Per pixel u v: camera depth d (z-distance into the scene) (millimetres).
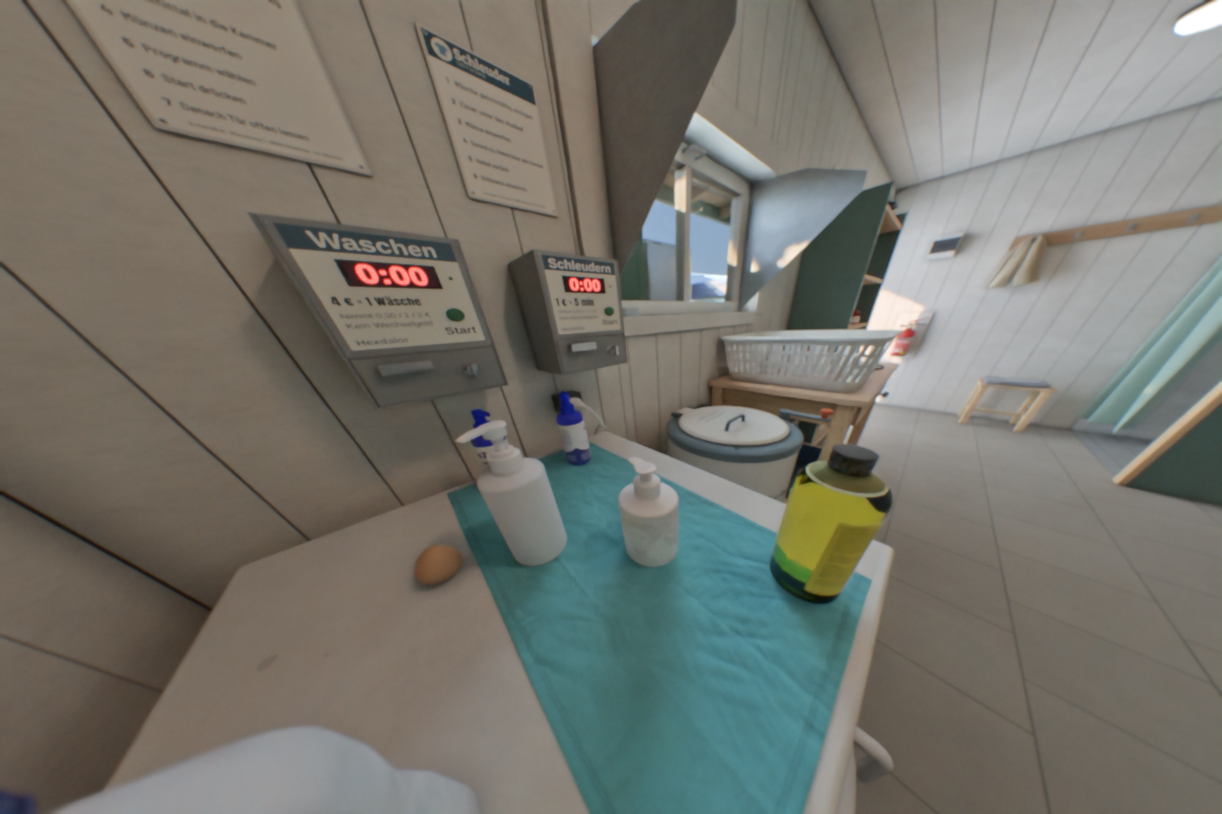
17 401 247
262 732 189
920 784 531
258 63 268
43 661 229
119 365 273
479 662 221
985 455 1649
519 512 261
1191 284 1448
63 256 240
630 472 487
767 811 147
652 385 849
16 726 204
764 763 162
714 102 643
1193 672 663
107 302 259
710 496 410
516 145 425
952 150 1551
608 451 572
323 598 285
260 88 273
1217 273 1335
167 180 260
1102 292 1628
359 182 337
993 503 1255
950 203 1885
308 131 299
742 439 616
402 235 302
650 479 263
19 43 207
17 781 194
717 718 182
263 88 274
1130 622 771
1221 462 1128
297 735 88
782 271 1200
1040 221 1678
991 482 1401
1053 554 989
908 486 1409
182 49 243
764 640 224
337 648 238
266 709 201
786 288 1286
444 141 375
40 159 223
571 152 473
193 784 69
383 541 359
